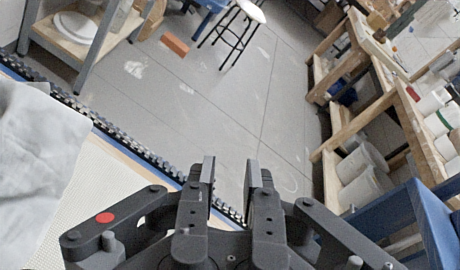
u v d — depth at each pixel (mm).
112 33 1857
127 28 1968
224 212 535
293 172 2553
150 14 2271
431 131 1871
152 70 2251
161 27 2641
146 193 158
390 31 6563
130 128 1844
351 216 513
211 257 122
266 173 187
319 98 3458
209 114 2338
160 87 2196
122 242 146
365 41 2926
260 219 132
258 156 2397
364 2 4401
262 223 129
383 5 7858
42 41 1592
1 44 1516
